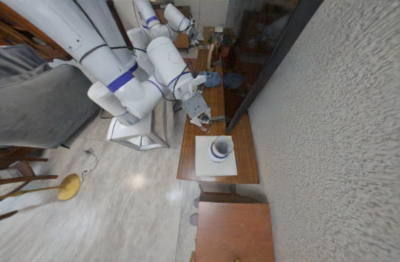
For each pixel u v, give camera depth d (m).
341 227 0.171
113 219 0.753
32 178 0.715
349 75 0.179
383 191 0.136
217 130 0.630
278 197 0.372
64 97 0.788
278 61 0.187
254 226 0.341
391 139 0.133
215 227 0.342
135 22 1.802
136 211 0.797
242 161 0.540
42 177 0.766
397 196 0.129
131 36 0.852
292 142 0.341
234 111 0.413
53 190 0.818
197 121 0.367
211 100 0.752
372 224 0.143
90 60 0.210
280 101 0.416
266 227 0.338
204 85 0.833
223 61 0.754
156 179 0.934
